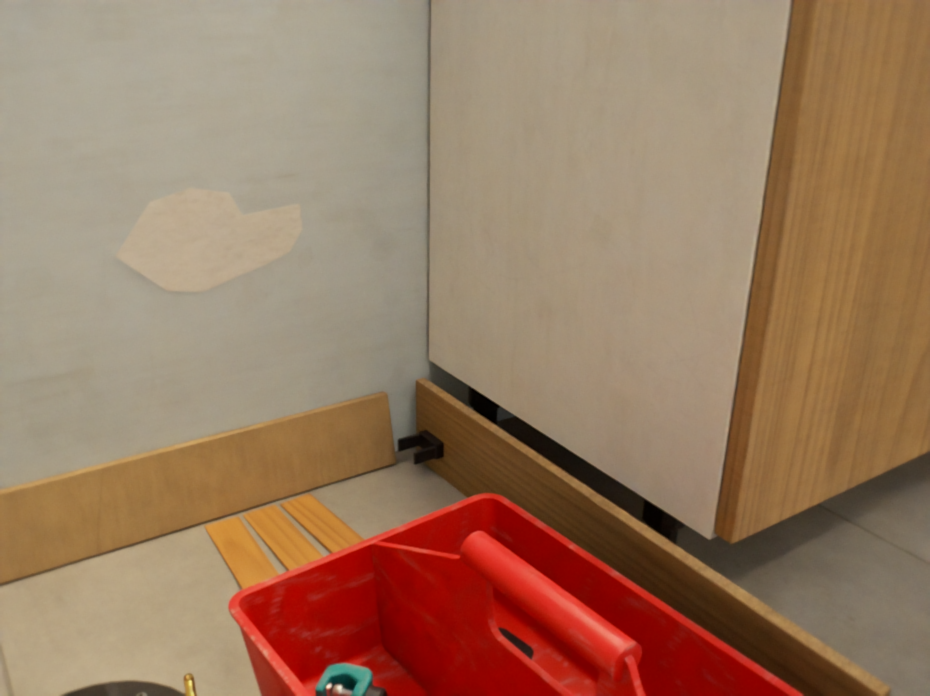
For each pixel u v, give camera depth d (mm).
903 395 793
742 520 706
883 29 600
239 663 747
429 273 1029
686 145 666
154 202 831
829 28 568
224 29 816
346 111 912
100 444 879
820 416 721
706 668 629
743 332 658
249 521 945
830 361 702
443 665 679
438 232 994
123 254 831
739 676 607
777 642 645
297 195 912
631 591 680
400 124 952
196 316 892
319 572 707
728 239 650
